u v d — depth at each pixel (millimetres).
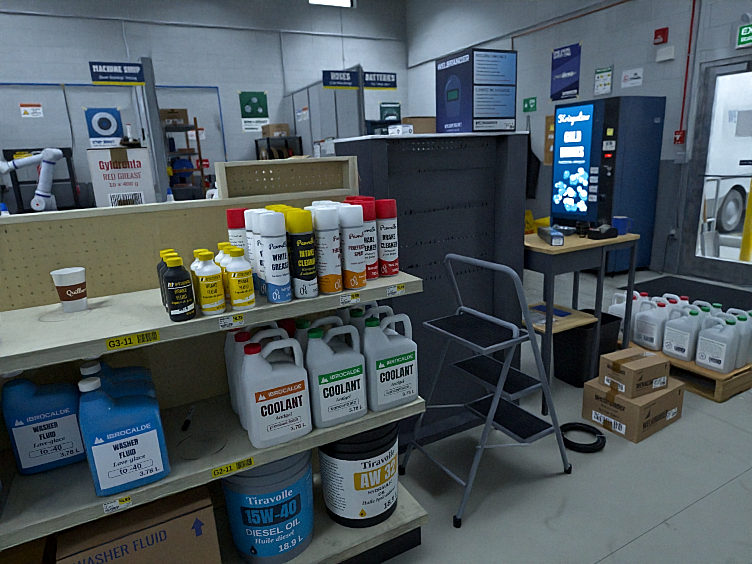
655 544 1722
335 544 1572
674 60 4855
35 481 1258
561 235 2425
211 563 1364
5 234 1311
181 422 1514
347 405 1453
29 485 1243
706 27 4555
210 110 7619
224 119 7741
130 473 1193
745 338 2650
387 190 1991
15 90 6450
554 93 6204
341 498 1613
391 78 5882
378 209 1476
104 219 1414
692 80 4723
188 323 1175
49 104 6652
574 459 2213
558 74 6102
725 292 4484
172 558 1305
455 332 1923
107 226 1421
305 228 1280
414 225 2189
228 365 1504
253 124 7961
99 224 1410
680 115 4889
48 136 6719
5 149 6239
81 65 6730
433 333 2367
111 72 4547
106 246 1430
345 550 1548
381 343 1477
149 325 1167
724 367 2633
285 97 8009
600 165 4929
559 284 5030
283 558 1503
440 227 2258
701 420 2471
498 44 6927
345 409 1453
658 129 4983
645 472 2102
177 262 1162
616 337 2883
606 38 5460
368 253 1467
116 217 1427
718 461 2150
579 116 5054
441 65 2244
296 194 1666
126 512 1309
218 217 1563
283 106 8132
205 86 7476
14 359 1026
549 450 2287
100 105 6929
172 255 1219
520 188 2325
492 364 2158
